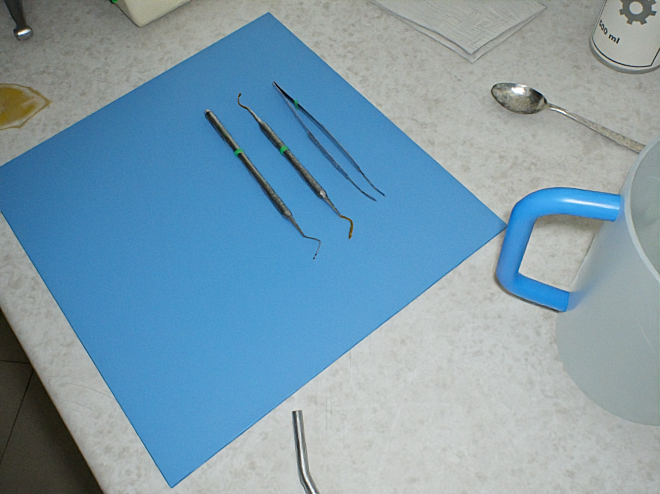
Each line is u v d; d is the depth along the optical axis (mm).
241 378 404
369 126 498
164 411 397
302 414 381
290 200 468
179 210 470
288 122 505
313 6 574
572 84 509
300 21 565
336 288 431
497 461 372
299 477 375
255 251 449
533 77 515
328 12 568
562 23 543
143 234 462
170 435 389
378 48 542
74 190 486
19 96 541
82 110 530
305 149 491
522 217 307
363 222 455
